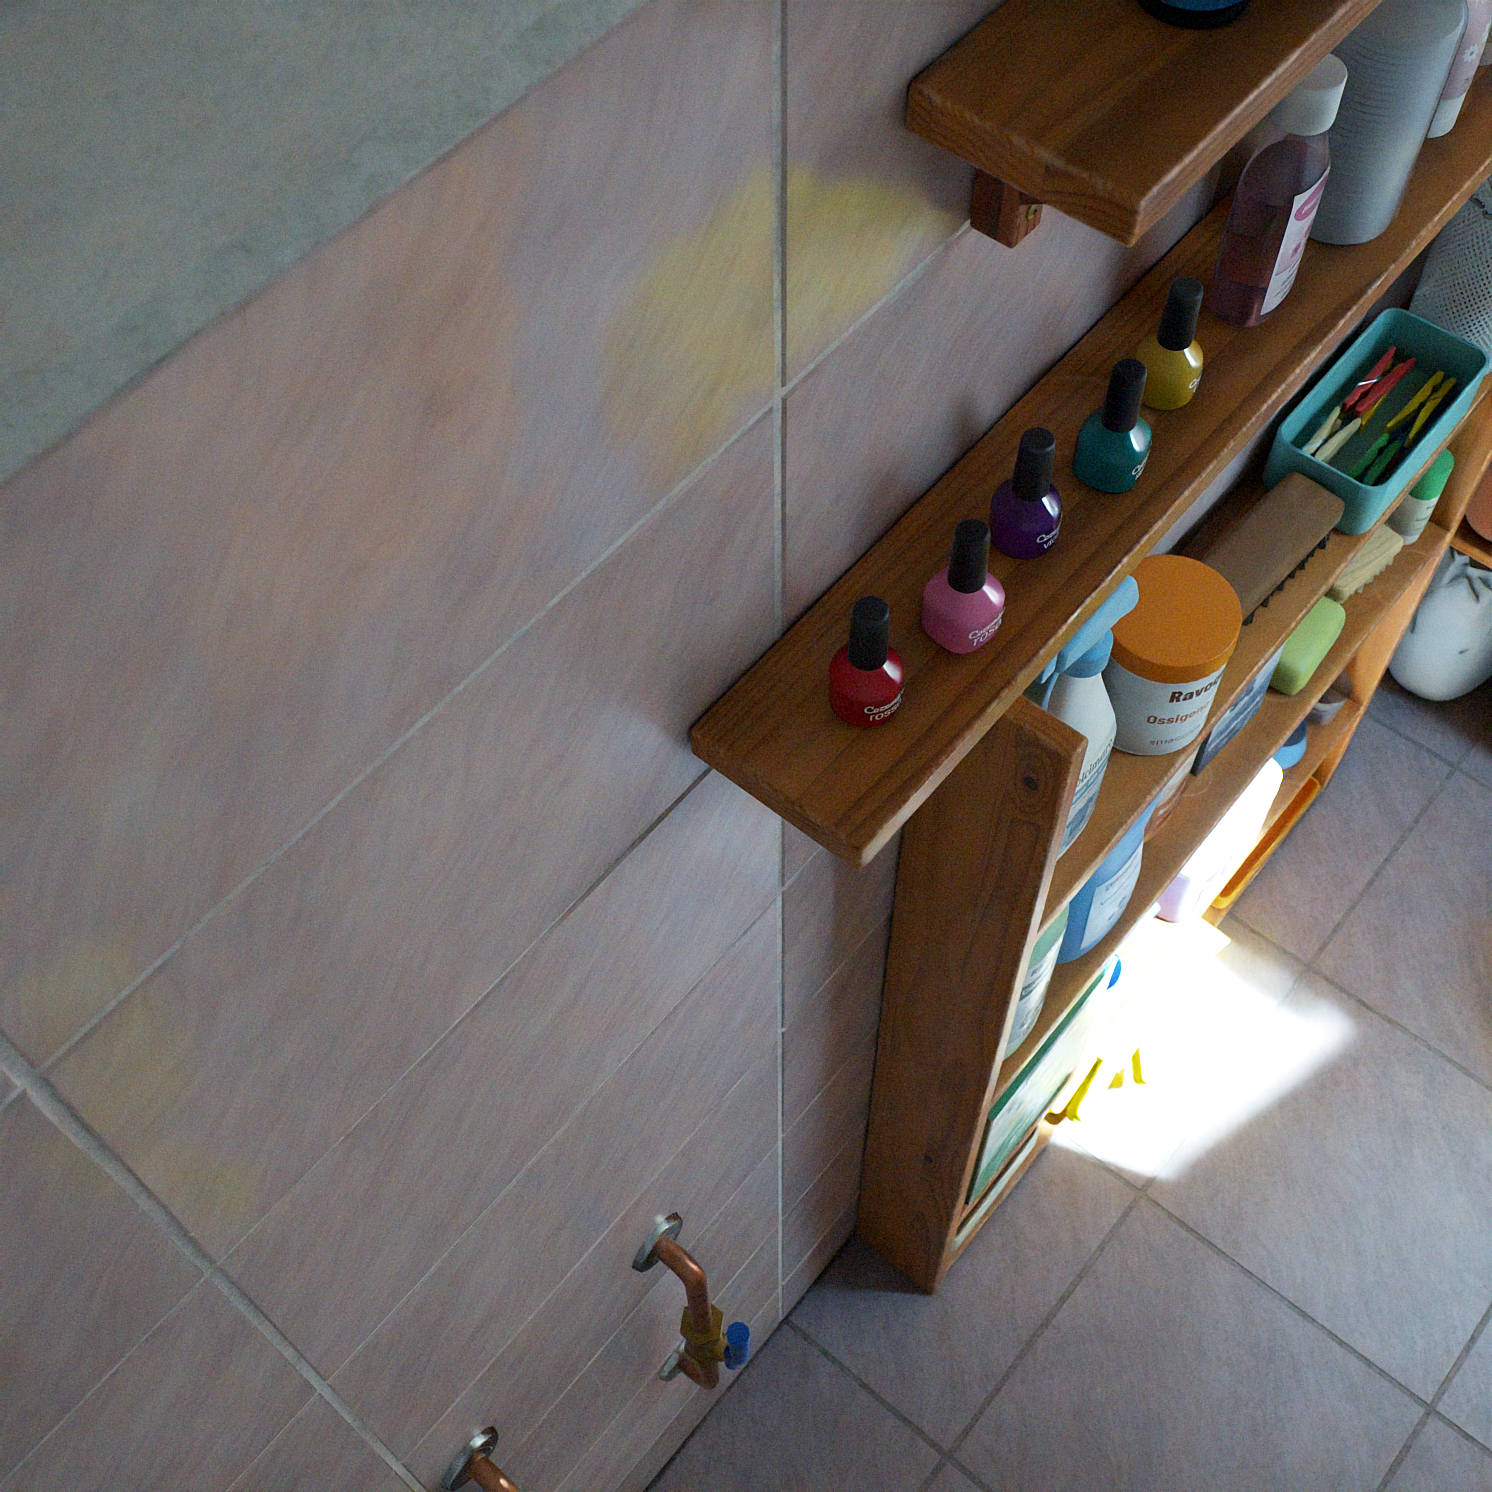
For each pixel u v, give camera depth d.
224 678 0.500
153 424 0.425
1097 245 0.843
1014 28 0.628
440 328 0.490
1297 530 1.263
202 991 0.583
